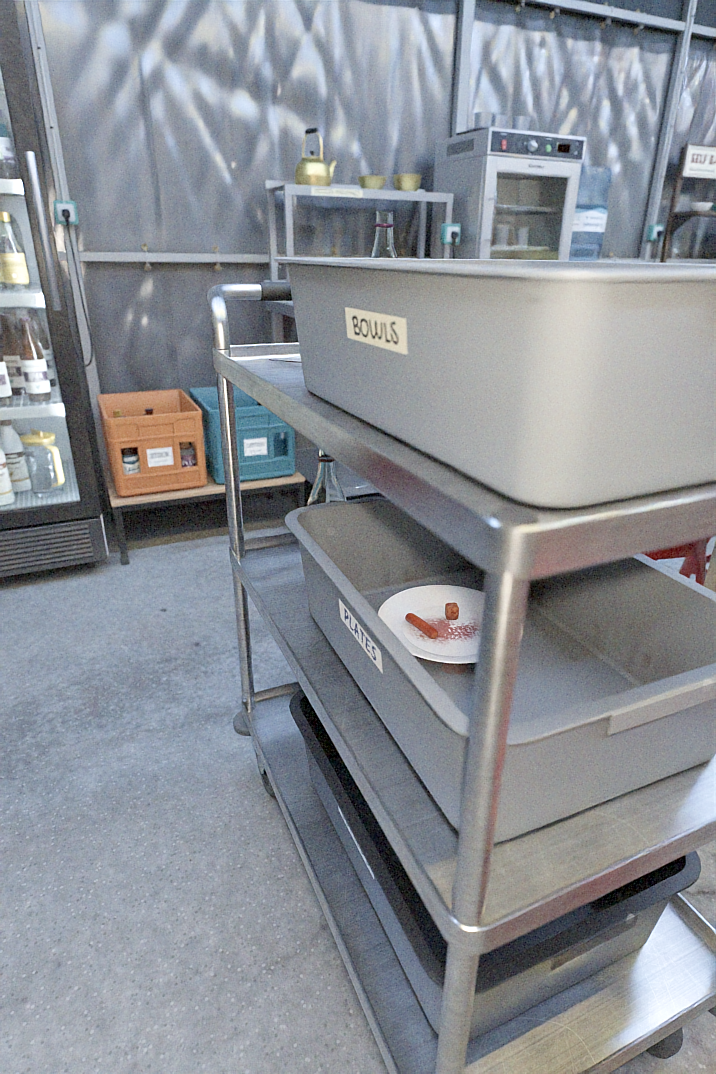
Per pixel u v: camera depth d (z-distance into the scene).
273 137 2.467
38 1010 0.937
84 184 2.261
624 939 0.771
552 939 0.674
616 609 0.805
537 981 0.713
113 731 1.476
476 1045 0.715
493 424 0.434
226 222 2.506
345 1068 0.876
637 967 0.795
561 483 0.413
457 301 0.436
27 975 0.982
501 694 0.390
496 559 0.355
